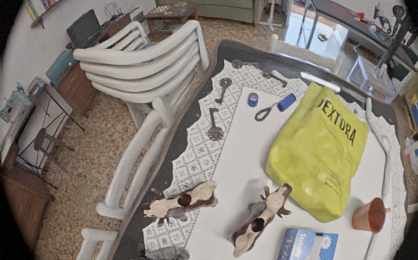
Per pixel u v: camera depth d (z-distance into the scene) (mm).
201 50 873
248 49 645
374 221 222
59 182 1139
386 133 385
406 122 1159
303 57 705
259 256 283
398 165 307
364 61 1119
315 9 1205
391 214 234
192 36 766
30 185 742
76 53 458
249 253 290
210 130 461
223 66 595
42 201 844
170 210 269
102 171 1223
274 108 485
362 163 353
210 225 334
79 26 1045
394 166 312
